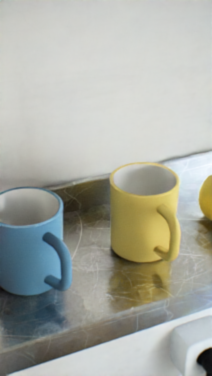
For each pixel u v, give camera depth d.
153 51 0.684
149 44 0.677
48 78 0.644
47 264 0.578
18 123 0.654
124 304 0.585
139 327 0.595
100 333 0.574
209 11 0.690
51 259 0.580
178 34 0.687
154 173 0.659
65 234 0.687
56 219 0.562
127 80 0.688
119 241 0.638
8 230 0.548
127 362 0.943
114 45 0.659
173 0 0.663
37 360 0.555
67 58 0.642
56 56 0.635
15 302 0.586
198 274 0.627
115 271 0.630
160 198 0.598
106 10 0.634
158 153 0.761
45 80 0.643
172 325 0.947
